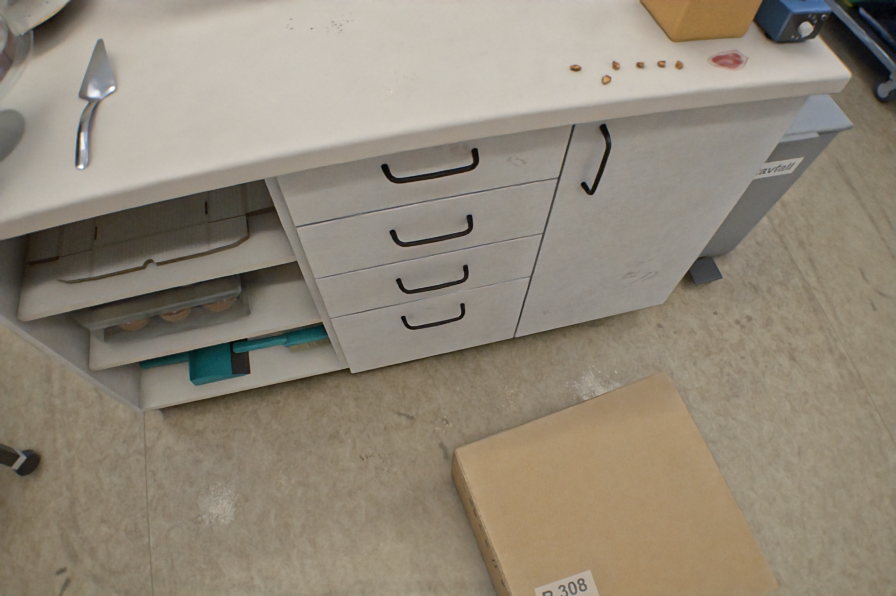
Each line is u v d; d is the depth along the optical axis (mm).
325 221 812
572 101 661
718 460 1342
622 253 1126
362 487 1315
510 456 1095
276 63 695
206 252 912
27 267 909
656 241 1115
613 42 720
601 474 1077
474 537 1262
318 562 1232
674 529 1025
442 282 1054
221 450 1352
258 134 633
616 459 1091
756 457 1344
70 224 940
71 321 1045
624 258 1149
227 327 1119
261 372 1326
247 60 699
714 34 723
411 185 785
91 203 601
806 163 1225
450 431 1382
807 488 1303
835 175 1808
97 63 684
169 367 1330
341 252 888
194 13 756
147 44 723
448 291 1092
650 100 679
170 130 639
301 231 815
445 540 1258
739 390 1431
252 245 928
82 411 1393
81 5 782
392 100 659
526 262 1064
